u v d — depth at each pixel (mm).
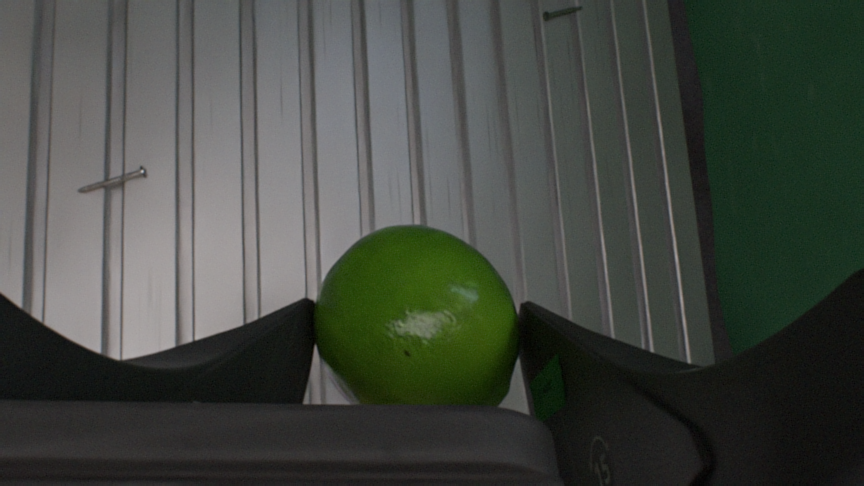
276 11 394
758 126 479
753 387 53
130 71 352
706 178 1573
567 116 475
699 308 497
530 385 136
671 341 480
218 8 379
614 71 511
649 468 73
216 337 100
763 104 477
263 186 372
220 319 350
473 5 457
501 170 443
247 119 387
